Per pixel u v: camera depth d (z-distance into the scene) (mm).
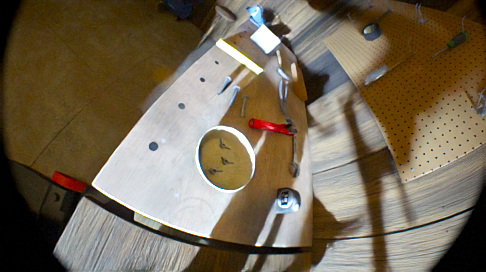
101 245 95
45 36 534
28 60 402
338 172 449
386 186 286
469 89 162
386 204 254
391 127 358
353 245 244
